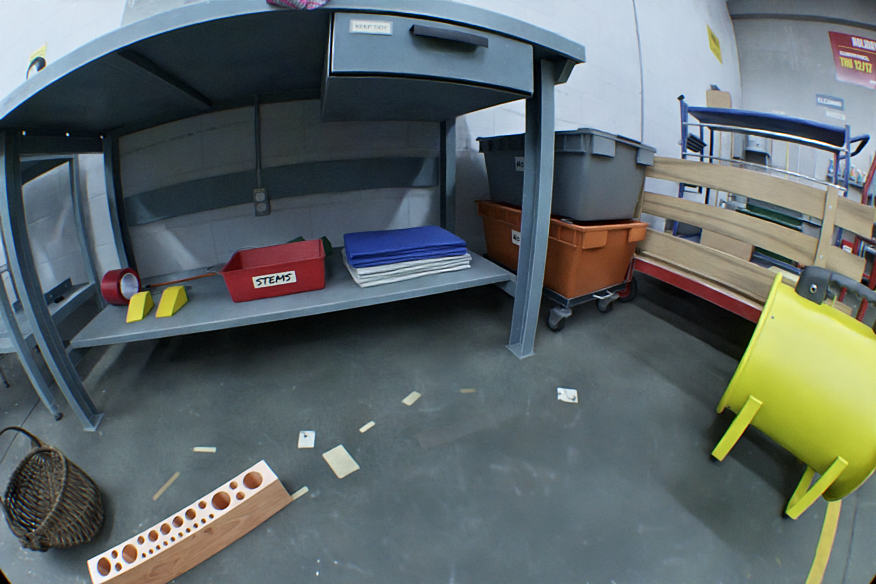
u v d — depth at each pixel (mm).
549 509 397
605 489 413
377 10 354
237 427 541
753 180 528
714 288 715
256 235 995
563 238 837
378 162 1077
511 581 278
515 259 1110
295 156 964
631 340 888
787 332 278
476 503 426
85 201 590
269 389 683
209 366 733
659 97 1651
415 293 737
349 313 1108
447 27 410
